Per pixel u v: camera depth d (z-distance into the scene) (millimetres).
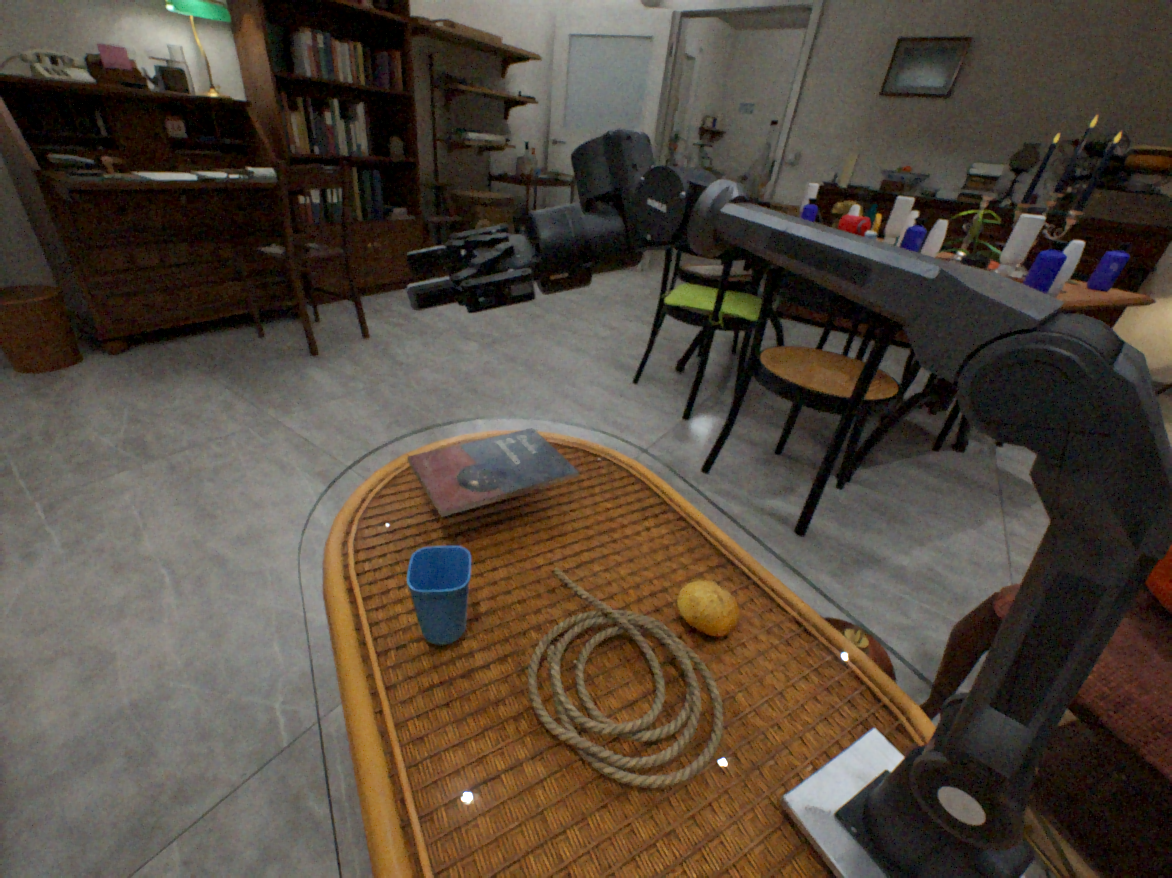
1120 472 224
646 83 4091
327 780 854
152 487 1478
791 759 483
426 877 377
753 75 6903
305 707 959
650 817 432
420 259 467
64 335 2059
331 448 1742
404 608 601
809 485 1802
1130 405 213
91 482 1472
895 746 503
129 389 1980
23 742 857
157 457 1608
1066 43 2763
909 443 2163
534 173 4398
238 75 2605
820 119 3578
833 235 308
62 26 2052
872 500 1752
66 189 1734
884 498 1770
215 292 2477
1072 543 252
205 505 1431
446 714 493
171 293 2328
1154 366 3044
